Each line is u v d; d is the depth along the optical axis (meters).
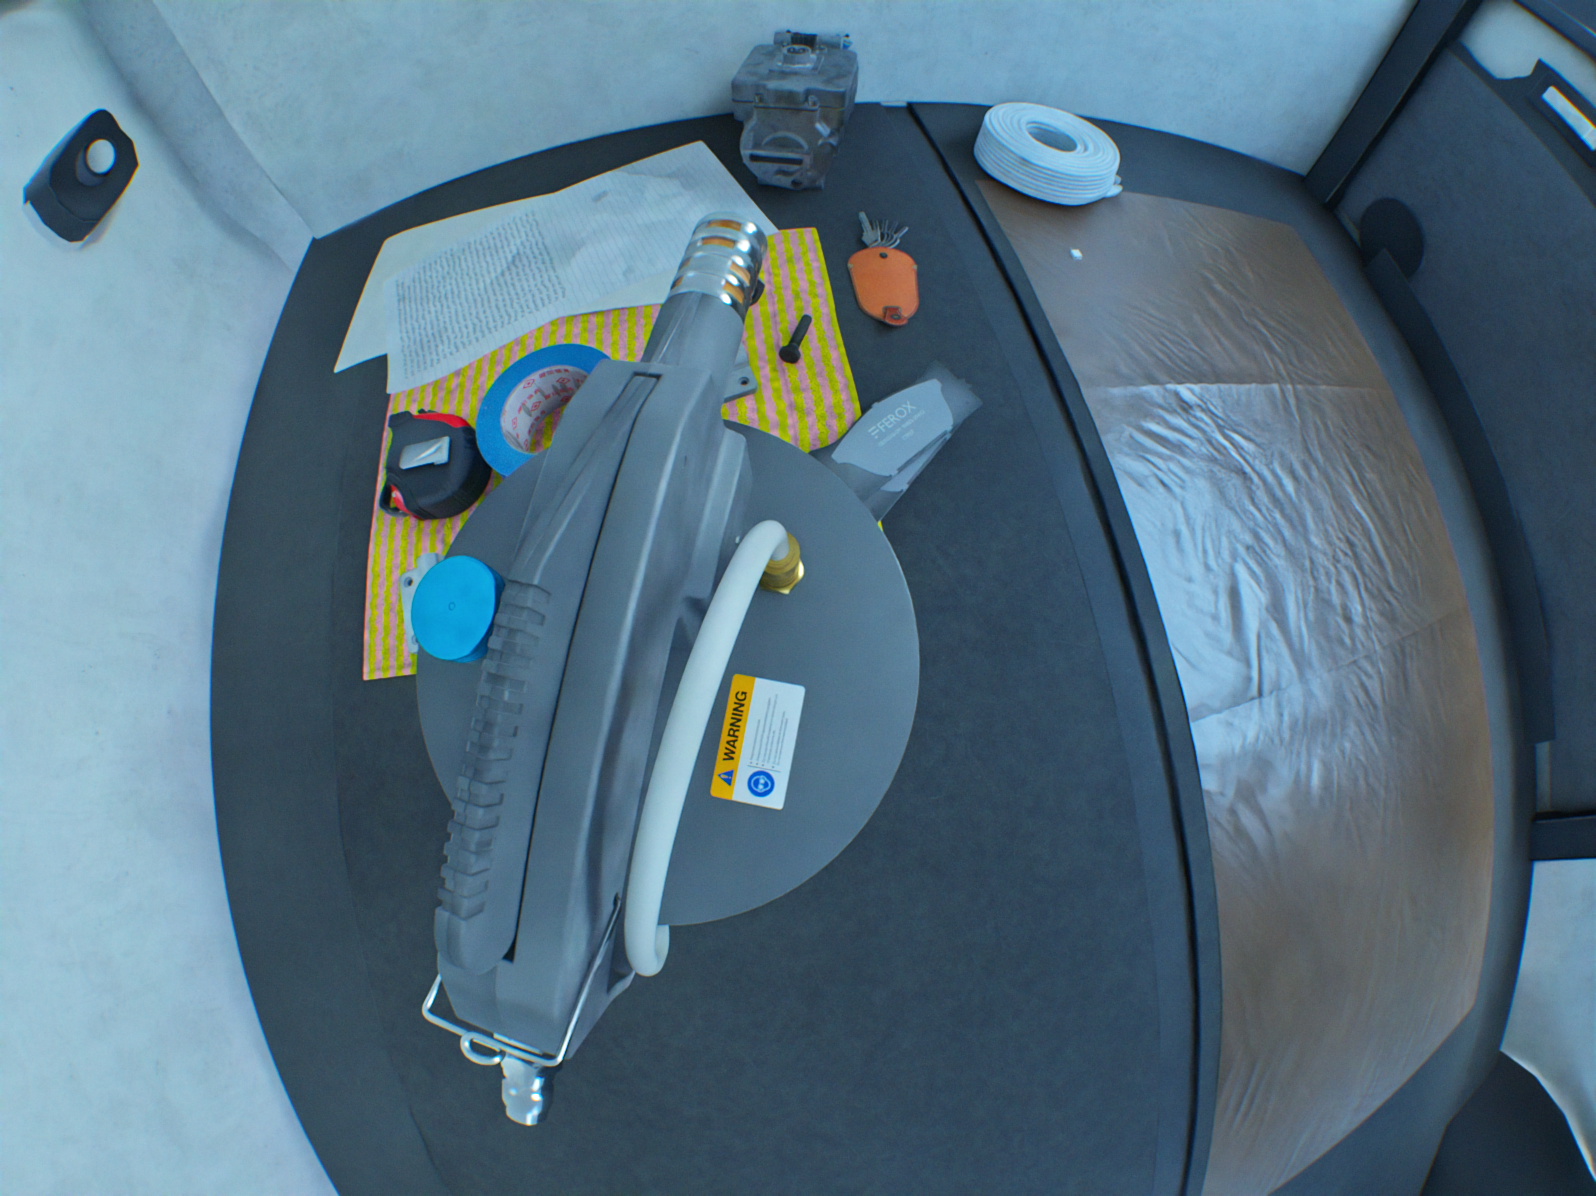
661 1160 0.303
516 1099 0.109
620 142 0.559
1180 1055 0.322
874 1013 0.338
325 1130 0.283
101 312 0.270
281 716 0.394
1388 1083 0.260
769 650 0.190
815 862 0.175
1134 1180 0.280
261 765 0.382
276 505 0.447
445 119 0.464
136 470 0.375
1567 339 0.201
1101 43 0.461
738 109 0.427
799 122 0.427
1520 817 0.336
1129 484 0.437
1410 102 0.284
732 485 0.173
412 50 0.354
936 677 0.398
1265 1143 0.271
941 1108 0.316
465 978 0.101
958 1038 0.332
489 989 0.100
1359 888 0.340
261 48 0.231
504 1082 0.113
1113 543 0.429
